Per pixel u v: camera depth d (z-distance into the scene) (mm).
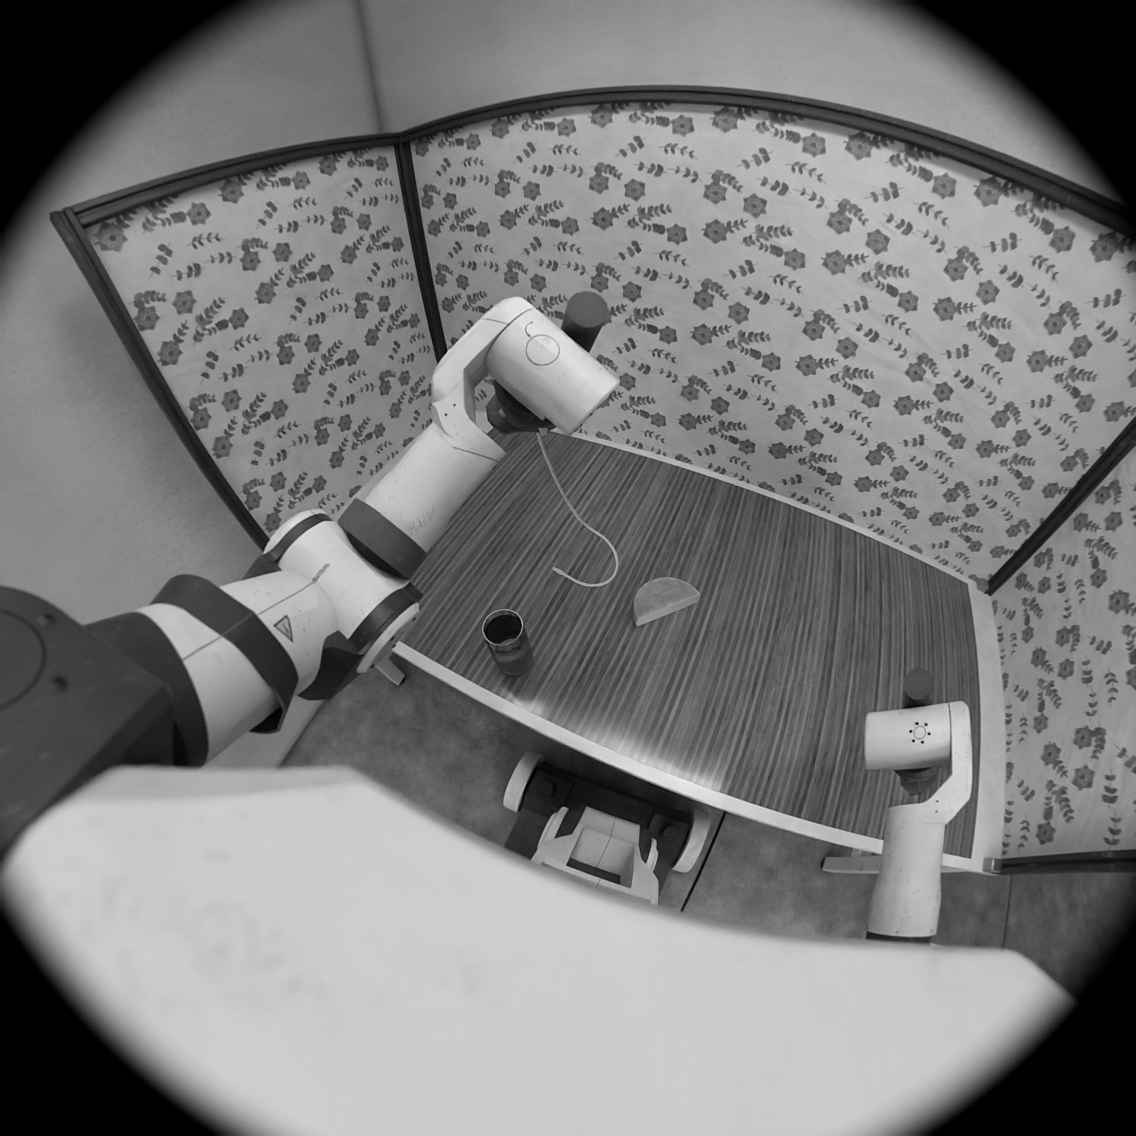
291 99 372
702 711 646
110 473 470
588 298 280
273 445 716
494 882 55
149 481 571
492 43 377
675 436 981
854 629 717
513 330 278
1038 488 503
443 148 560
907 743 291
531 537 886
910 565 808
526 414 369
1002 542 645
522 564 843
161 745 87
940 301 422
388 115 560
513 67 422
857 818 499
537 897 54
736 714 638
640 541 870
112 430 445
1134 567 279
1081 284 228
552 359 286
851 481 814
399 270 800
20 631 52
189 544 723
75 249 182
